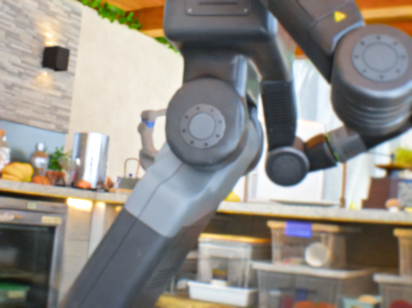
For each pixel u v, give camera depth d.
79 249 2.579
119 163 4.186
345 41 0.670
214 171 0.962
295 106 1.301
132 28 4.280
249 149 0.998
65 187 2.749
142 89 4.423
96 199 2.636
